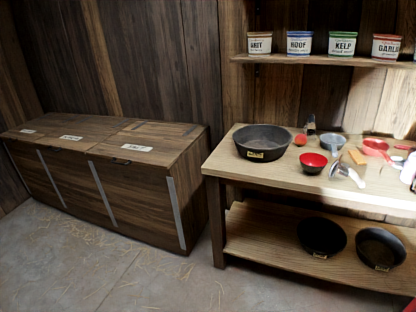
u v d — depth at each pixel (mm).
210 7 1190
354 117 1188
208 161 1088
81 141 1503
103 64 1663
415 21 854
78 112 2048
